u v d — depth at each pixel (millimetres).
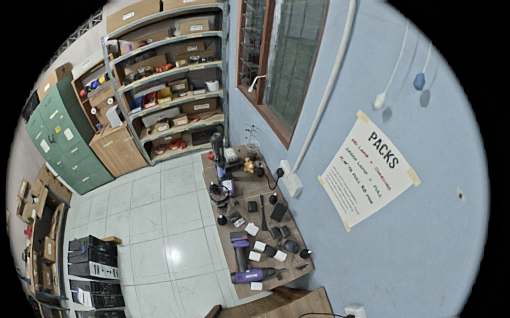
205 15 697
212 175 934
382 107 186
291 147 669
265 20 390
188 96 1355
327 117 397
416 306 130
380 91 187
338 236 495
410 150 175
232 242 706
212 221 1634
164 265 1340
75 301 502
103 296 759
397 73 114
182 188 1820
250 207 803
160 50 933
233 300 1237
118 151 1466
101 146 1249
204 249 1474
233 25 665
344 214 445
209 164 978
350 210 414
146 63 915
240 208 833
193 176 1922
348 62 218
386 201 274
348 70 235
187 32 685
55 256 791
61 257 973
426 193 154
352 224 414
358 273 397
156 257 1370
